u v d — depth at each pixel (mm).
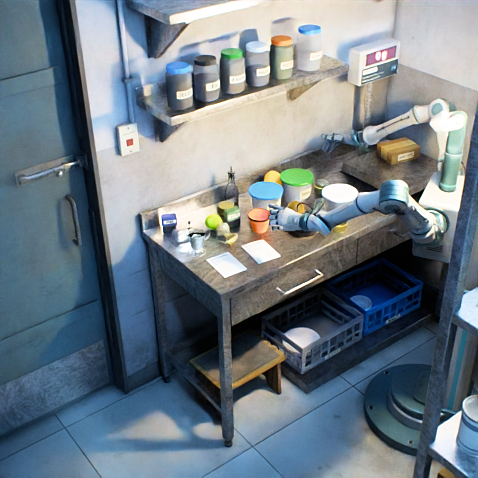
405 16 3384
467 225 1526
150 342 3393
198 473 3047
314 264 2956
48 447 3179
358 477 3015
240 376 3199
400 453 3115
